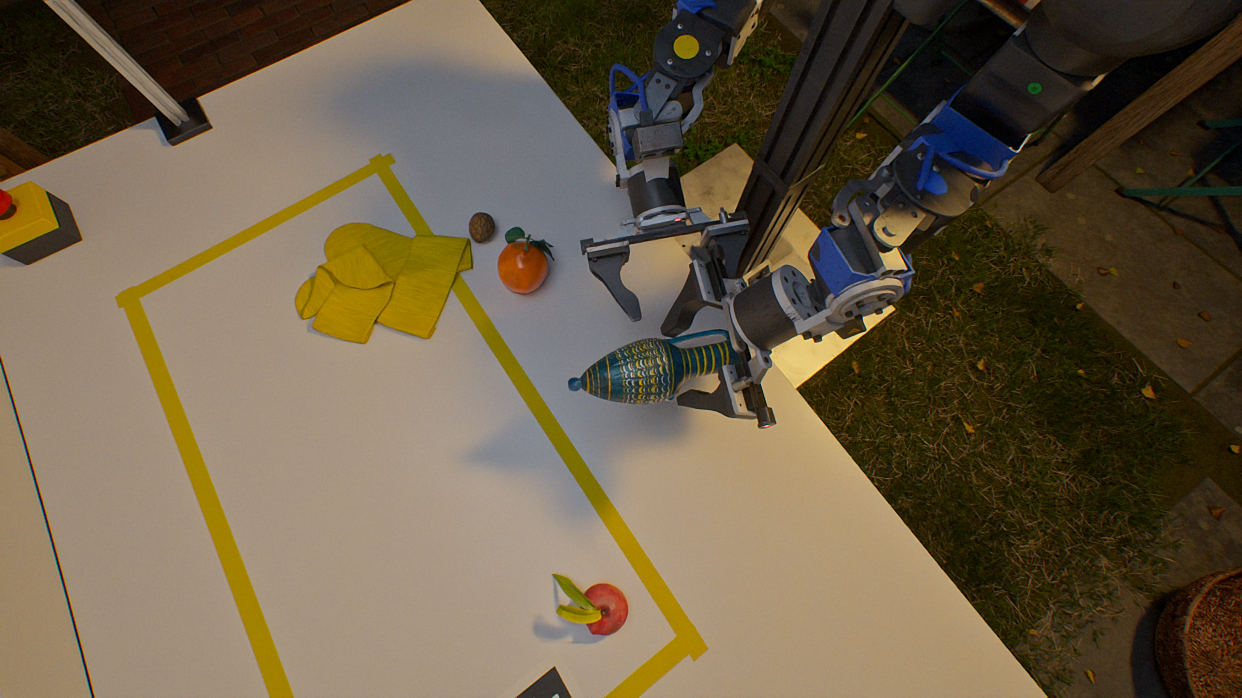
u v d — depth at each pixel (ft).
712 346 1.781
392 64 2.801
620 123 1.830
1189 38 1.004
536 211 2.478
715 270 1.699
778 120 2.072
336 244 2.406
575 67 5.945
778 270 1.472
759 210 2.508
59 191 2.514
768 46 6.056
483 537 1.976
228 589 1.915
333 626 1.873
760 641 1.857
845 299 1.293
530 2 6.289
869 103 5.432
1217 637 3.964
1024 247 5.132
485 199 2.501
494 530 1.985
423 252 2.368
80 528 1.991
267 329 2.269
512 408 2.149
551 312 2.297
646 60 5.881
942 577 1.930
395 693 1.802
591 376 1.686
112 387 2.180
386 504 2.017
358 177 2.545
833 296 1.319
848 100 1.856
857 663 1.834
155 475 2.056
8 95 5.741
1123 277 5.023
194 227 2.447
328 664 1.833
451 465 2.069
